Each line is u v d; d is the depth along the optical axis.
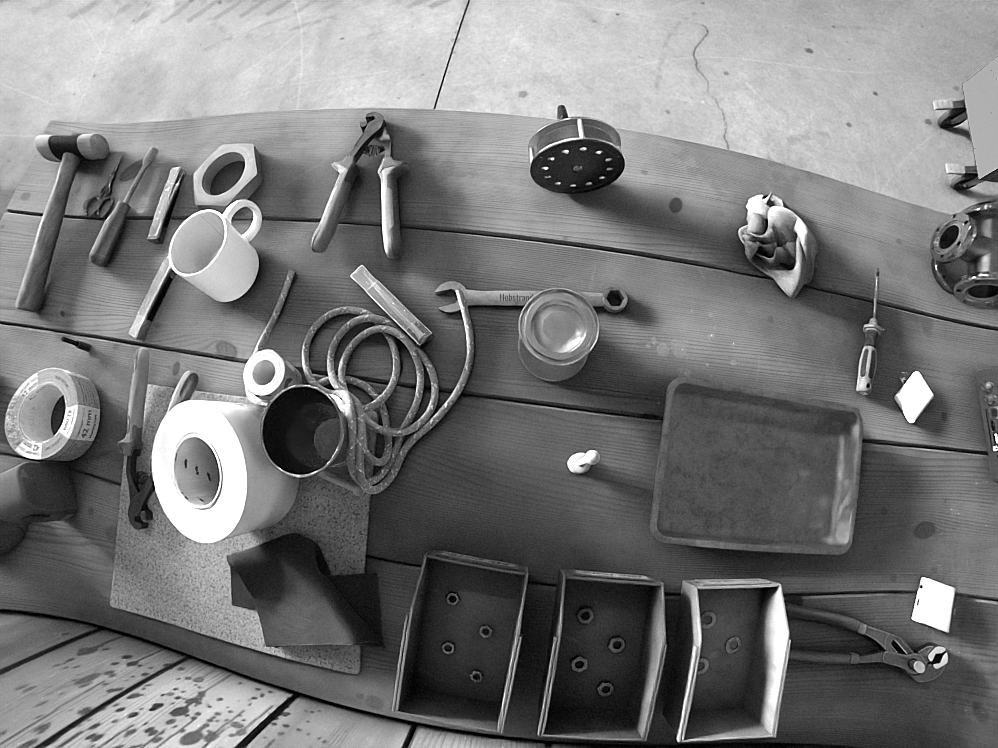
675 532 0.503
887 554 0.497
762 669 0.442
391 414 0.542
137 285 0.582
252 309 0.570
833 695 0.460
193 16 1.833
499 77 1.672
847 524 0.479
